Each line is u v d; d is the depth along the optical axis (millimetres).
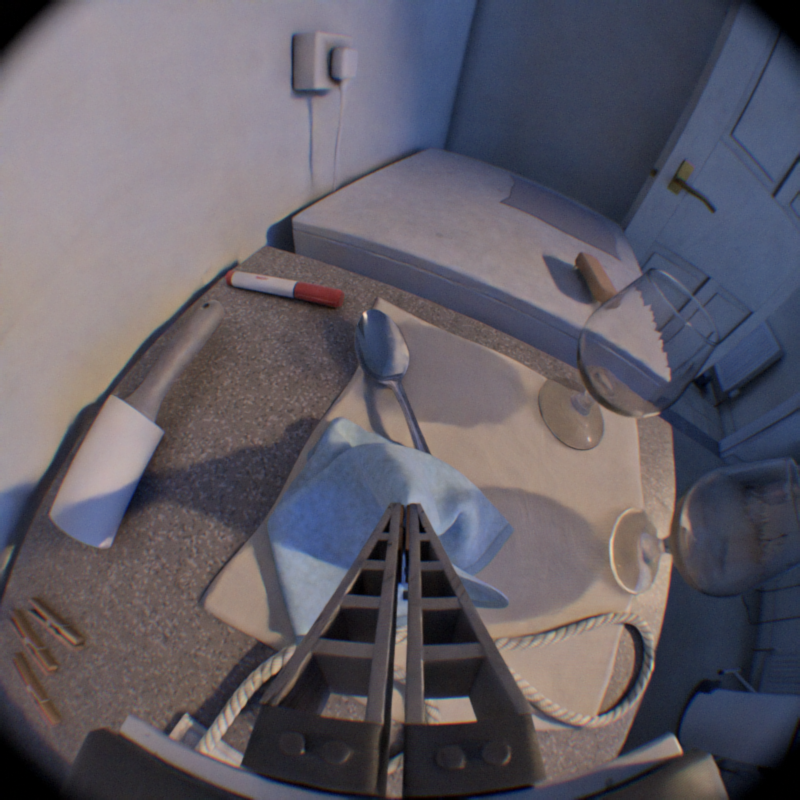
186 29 88
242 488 181
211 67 141
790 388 867
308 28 182
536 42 430
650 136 503
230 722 92
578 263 346
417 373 248
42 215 94
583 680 130
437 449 216
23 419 131
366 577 69
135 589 127
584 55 402
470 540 169
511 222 420
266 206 347
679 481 1167
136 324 242
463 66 583
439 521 142
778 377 984
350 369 242
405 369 240
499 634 152
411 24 300
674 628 758
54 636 80
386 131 498
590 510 203
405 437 217
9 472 117
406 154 643
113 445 135
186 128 171
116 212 160
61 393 171
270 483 187
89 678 75
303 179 382
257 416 210
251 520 172
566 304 320
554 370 274
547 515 198
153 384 173
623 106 476
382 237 336
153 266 232
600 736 101
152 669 101
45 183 82
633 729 508
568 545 187
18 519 125
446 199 430
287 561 151
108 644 98
